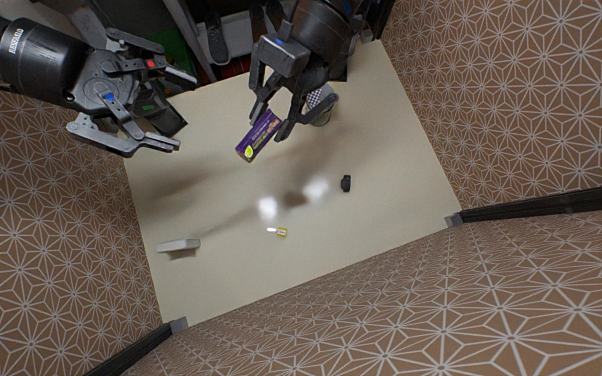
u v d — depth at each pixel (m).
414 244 0.629
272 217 0.696
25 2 0.470
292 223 0.693
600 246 0.257
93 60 0.281
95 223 0.539
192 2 1.435
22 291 0.362
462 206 0.698
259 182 0.714
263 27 1.433
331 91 0.337
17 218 0.389
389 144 0.738
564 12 0.353
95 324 0.457
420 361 0.183
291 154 0.730
